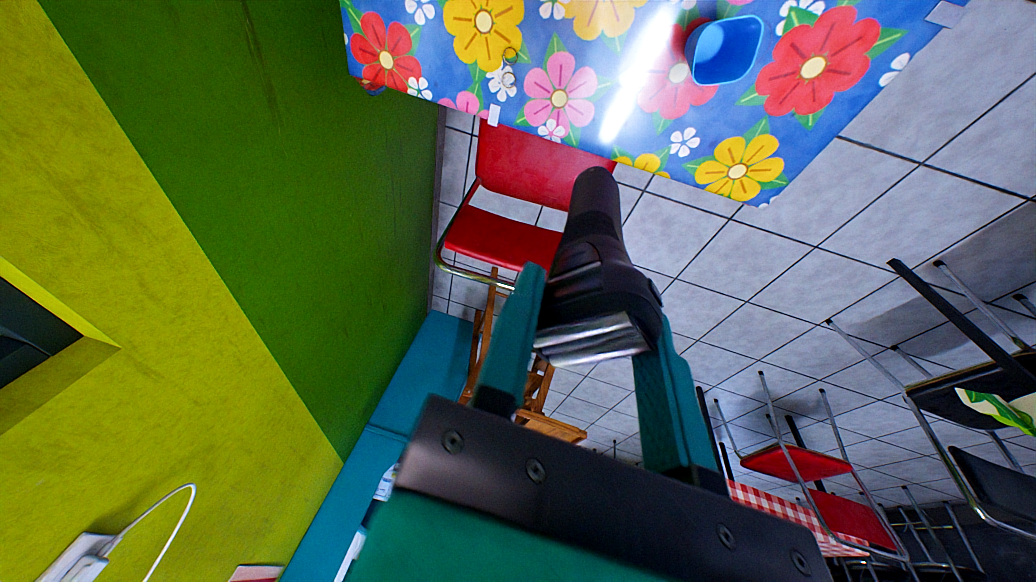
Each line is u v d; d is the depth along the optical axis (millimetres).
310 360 901
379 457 1553
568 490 70
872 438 2151
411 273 1553
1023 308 1308
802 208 1233
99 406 421
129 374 444
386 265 1214
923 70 903
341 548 1298
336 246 840
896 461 2276
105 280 383
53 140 307
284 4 486
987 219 1119
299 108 577
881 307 1452
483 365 113
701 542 71
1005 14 802
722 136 484
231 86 450
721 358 1937
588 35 437
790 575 72
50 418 375
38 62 284
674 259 1524
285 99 543
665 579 65
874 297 1425
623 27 423
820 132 454
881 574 2491
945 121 966
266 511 940
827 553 1734
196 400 568
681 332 1859
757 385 2038
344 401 1251
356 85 708
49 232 325
